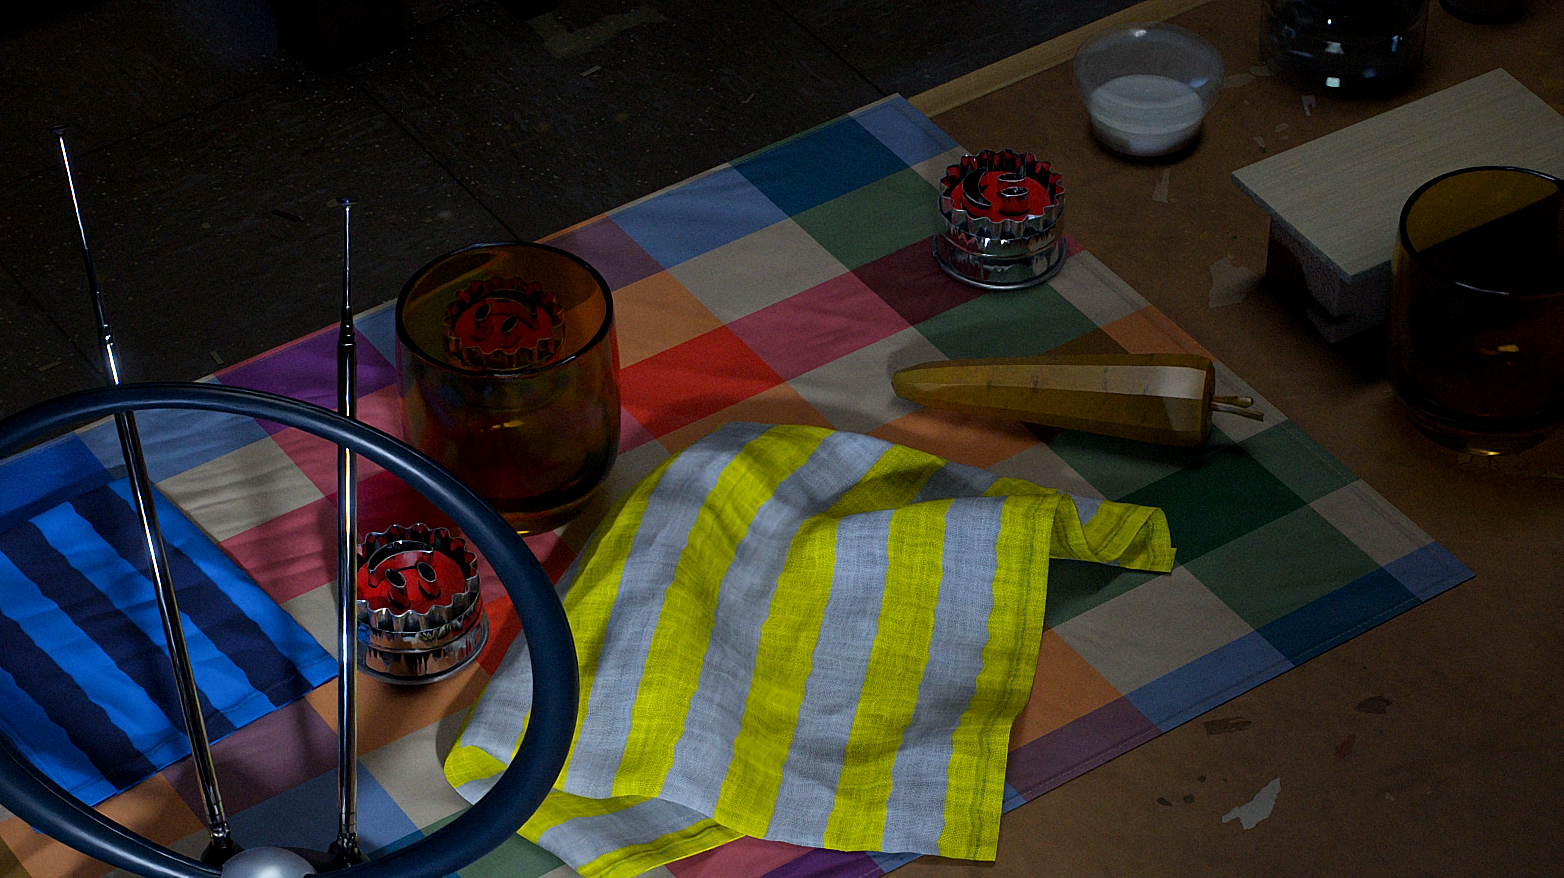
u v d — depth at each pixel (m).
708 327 1.600
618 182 2.932
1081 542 1.478
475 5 3.091
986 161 1.634
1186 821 1.407
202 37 3.062
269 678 1.453
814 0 3.096
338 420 1.182
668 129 2.978
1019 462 1.541
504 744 1.407
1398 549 1.506
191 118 2.988
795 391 1.572
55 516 1.508
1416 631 1.475
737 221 1.648
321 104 3.001
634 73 3.028
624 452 1.546
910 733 1.425
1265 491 1.529
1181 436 1.534
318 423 1.181
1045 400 1.540
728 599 1.468
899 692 1.448
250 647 1.461
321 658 1.460
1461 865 1.392
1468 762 1.427
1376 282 1.583
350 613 1.310
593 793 1.405
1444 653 1.467
